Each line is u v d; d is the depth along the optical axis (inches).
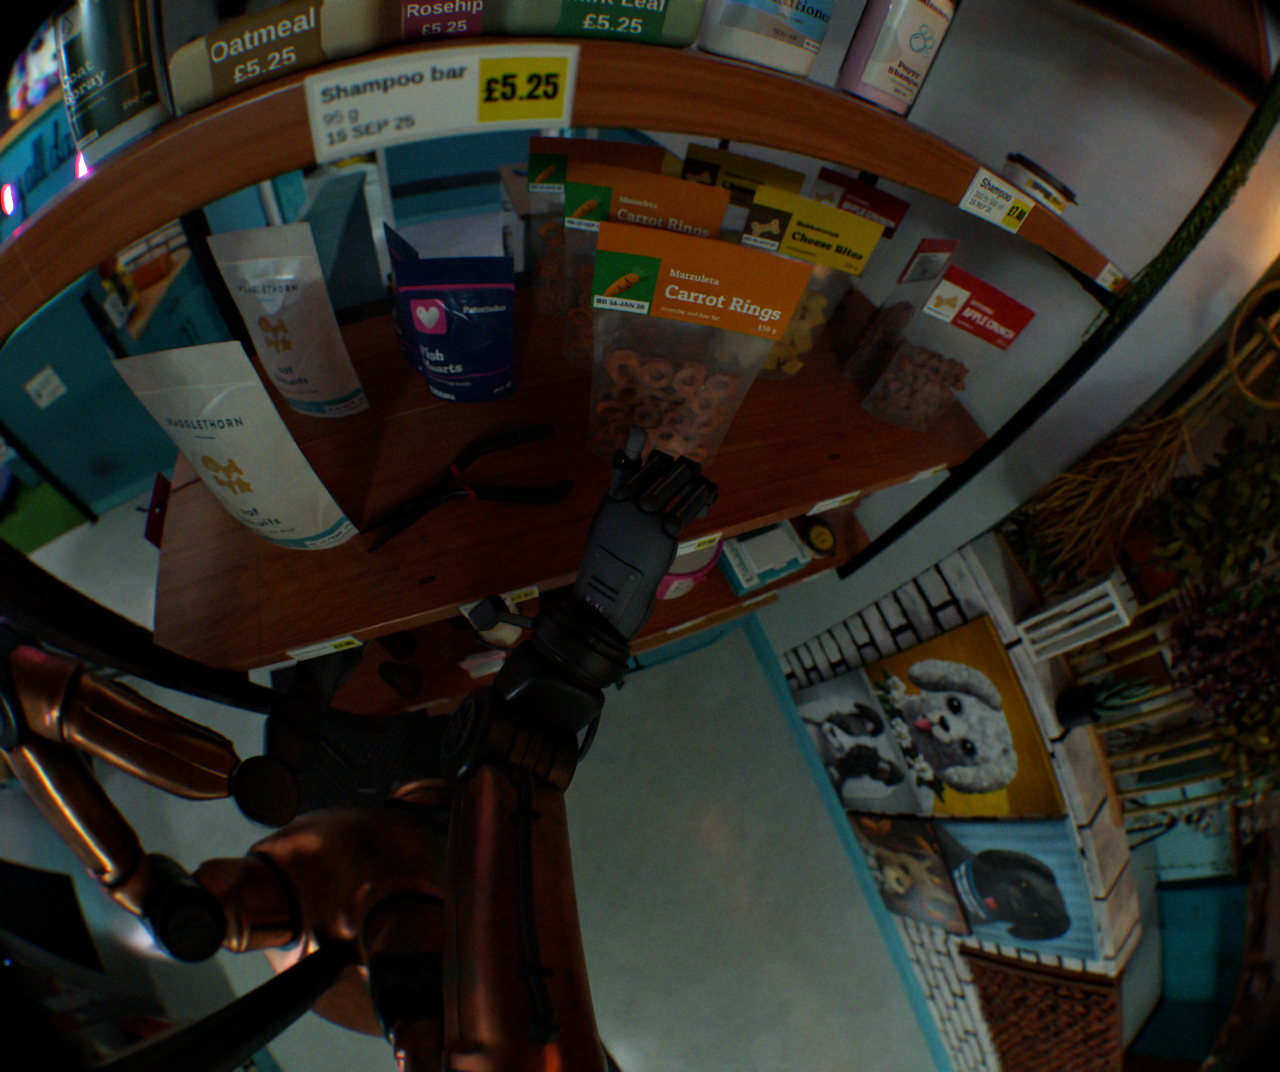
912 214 25.18
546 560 15.11
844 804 52.05
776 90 3.76
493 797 7.54
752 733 61.50
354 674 24.54
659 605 31.34
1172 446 13.06
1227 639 12.00
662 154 14.72
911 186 5.62
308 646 11.83
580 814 51.82
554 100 3.22
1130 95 6.93
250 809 8.66
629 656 10.50
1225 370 11.14
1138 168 9.45
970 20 11.71
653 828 52.52
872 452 20.97
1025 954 22.75
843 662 49.09
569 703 9.74
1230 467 11.22
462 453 16.51
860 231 14.99
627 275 10.95
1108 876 17.42
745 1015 38.54
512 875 6.09
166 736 7.50
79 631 4.41
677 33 4.21
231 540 12.60
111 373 33.95
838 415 21.77
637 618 10.30
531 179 15.26
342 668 14.39
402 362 18.29
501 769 8.26
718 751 59.41
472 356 15.58
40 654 4.30
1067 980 16.22
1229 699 11.12
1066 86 10.01
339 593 12.92
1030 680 25.98
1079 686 23.35
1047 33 8.30
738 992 40.72
